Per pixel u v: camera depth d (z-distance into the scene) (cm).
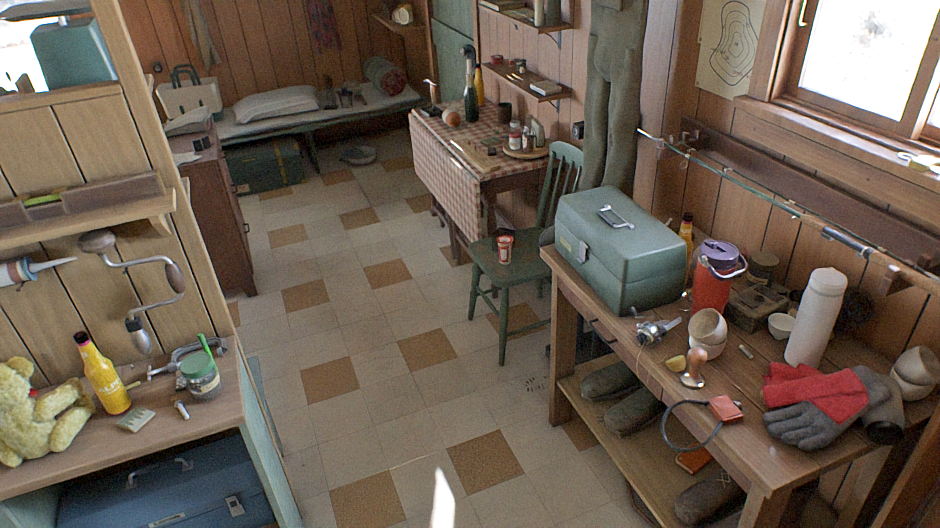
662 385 147.2
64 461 129.8
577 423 238.8
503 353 264.3
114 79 129.8
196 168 278.3
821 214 150.8
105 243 130.6
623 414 199.0
